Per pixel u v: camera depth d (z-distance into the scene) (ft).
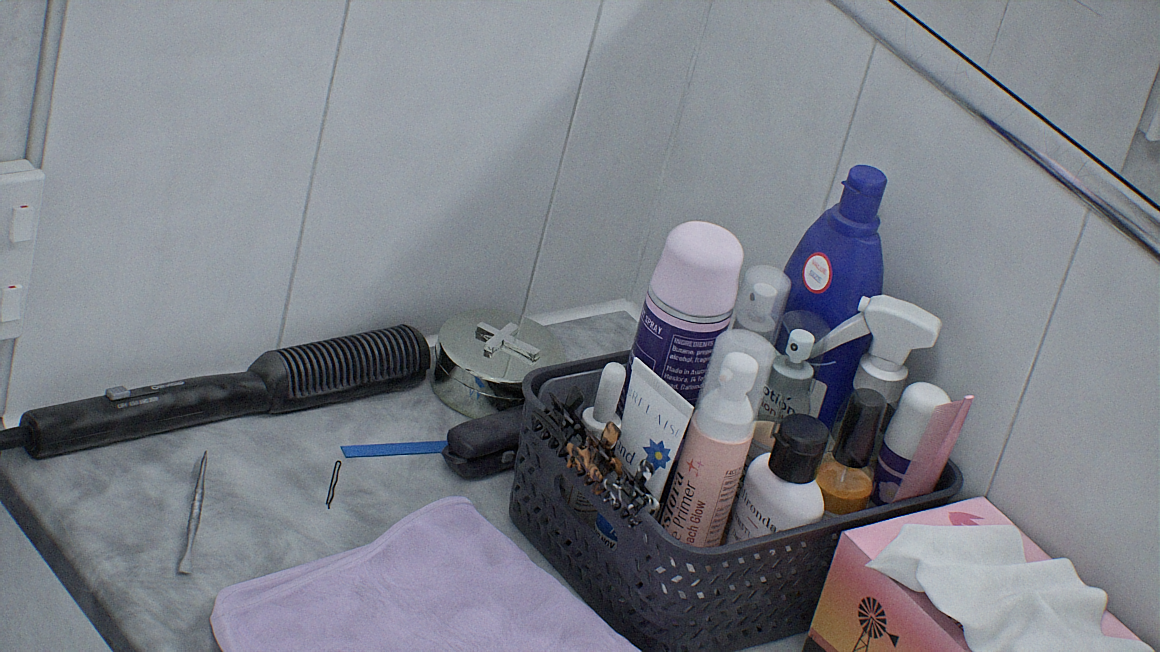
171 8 5.867
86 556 5.927
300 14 6.061
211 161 6.144
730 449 5.953
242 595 5.889
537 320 6.971
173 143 6.060
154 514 6.074
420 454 6.444
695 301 6.023
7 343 6.124
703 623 5.974
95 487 6.105
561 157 6.729
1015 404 6.127
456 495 6.350
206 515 6.108
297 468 6.307
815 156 6.506
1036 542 6.137
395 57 6.272
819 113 6.474
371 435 6.463
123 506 6.073
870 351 6.185
